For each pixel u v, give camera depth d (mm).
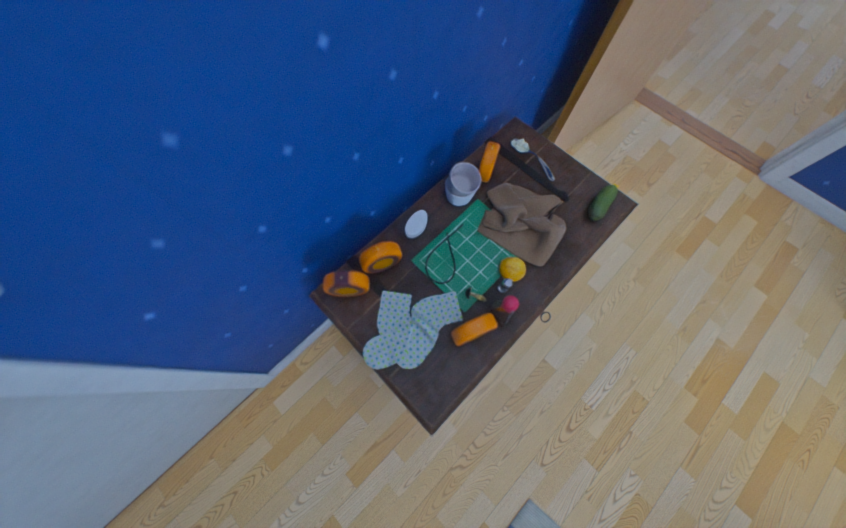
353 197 848
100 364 607
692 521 1139
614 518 1146
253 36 416
